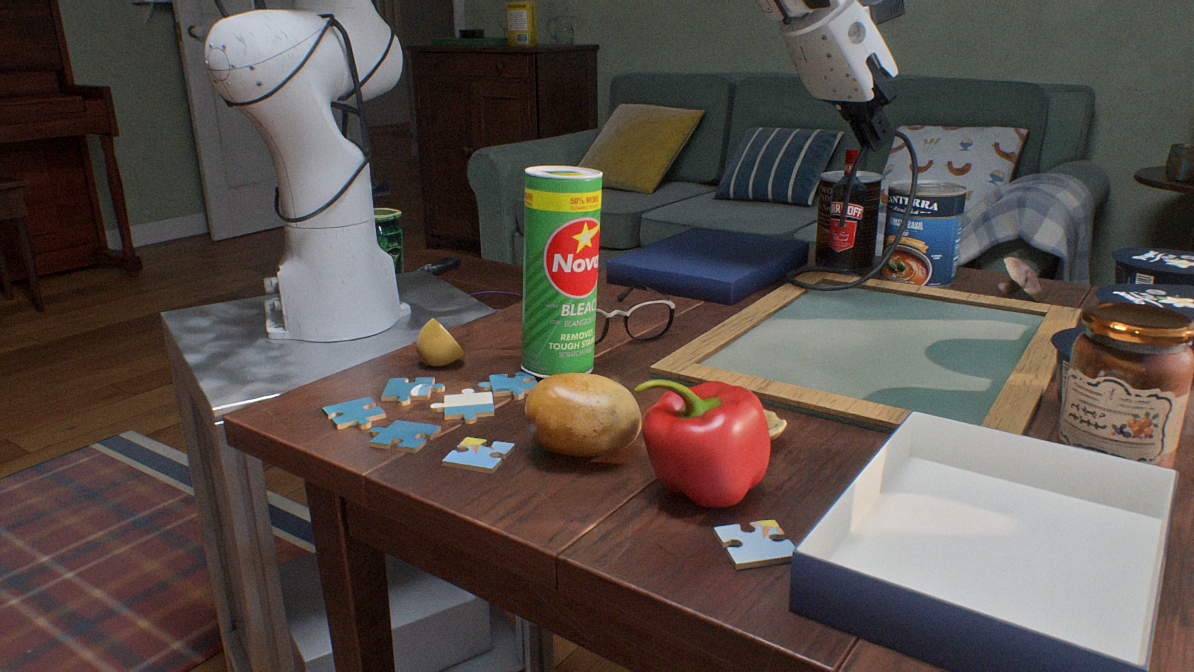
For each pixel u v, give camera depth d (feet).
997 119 8.994
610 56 12.557
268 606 3.304
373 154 24.075
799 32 2.881
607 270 3.486
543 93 11.841
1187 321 1.831
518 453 2.129
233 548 3.230
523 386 2.486
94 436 7.635
